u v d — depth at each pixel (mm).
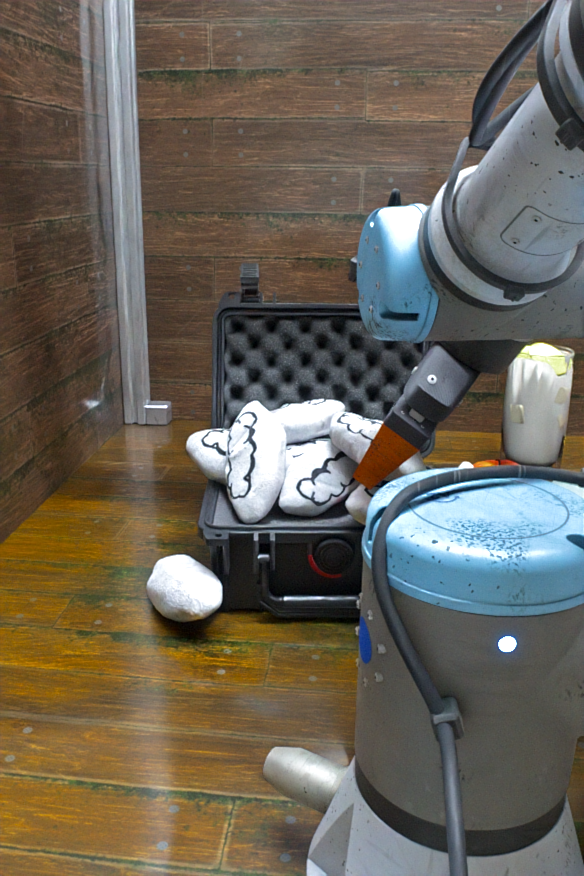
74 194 845
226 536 568
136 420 1064
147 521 762
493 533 265
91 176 893
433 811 284
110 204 962
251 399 714
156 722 479
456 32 892
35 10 721
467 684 263
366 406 718
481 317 339
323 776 364
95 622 587
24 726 472
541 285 307
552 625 256
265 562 572
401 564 266
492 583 250
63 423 847
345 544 574
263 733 470
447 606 256
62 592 628
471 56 898
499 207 278
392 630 265
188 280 1018
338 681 521
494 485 306
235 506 592
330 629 582
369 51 908
